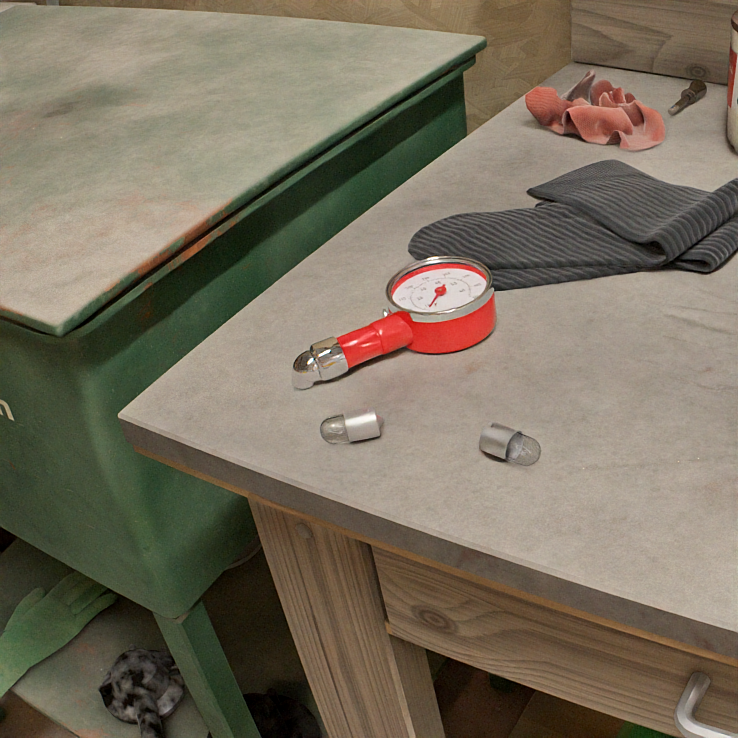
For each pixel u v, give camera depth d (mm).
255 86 830
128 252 605
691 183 780
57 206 658
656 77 959
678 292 657
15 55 951
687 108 899
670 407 564
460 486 510
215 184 679
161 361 653
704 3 906
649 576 465
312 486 506
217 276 688
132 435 550
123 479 642
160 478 674
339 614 644
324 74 848
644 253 677
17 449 680
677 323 629
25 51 959
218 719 800
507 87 1069
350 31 942
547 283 659
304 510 517
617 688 552
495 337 613
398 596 584
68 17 1051
